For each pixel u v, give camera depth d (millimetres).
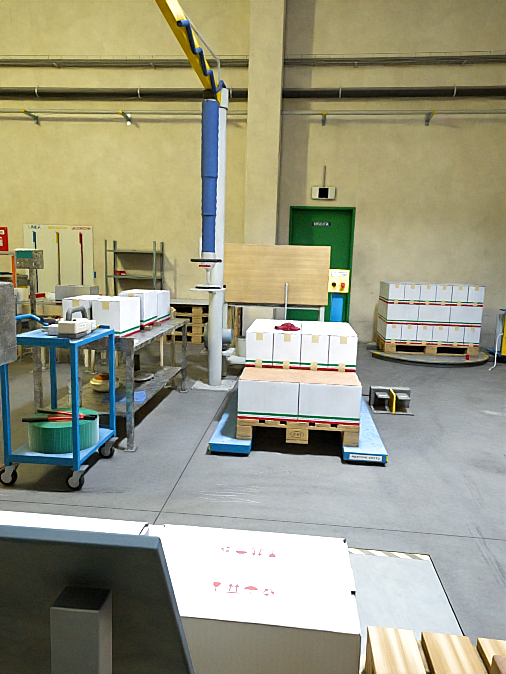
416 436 3745
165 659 304
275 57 7043
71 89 7690
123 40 7660
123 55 7693
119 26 7636
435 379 5618
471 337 6576
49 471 2965
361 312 7925
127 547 226
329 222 7912
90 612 235
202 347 7186
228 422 3668
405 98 7389
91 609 236
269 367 3647
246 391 3274
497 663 405
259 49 7048
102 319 3441
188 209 7949
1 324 965
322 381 3281
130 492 2728
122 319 3472
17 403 4277
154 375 4388
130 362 3203
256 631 584
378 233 7716
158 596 252
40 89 7734
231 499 2680
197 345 7337
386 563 2158
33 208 8197
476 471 3148
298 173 7698
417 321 6614
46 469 2991
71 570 243
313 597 629
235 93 7461
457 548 2291
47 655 319
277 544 742
